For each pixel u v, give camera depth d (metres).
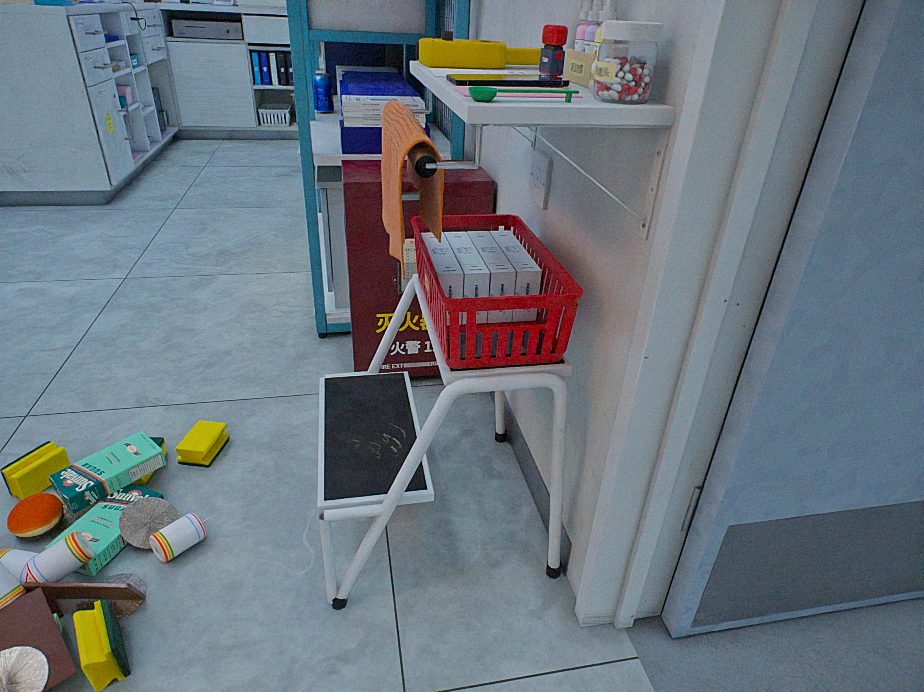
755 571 0.909
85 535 1.041
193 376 1.563
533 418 1.201
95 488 1.100
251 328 1.800
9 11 2.313
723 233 0.641
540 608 1.005
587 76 0.752
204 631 0.944
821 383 0.732
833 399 0.751
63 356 1.620
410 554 1.091
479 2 1.425
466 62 0.907
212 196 2.935
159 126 3.690
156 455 1.173
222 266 2.195
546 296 0.785
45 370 1.558
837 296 0.667
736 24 0.543
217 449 1.296
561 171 0.970
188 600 0.991
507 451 1.355
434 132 1.839
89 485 1.096
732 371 0.757
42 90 2.460
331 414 1.087
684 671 0.921
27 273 2.068
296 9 1.338
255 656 0.912
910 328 0.715
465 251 0.977
